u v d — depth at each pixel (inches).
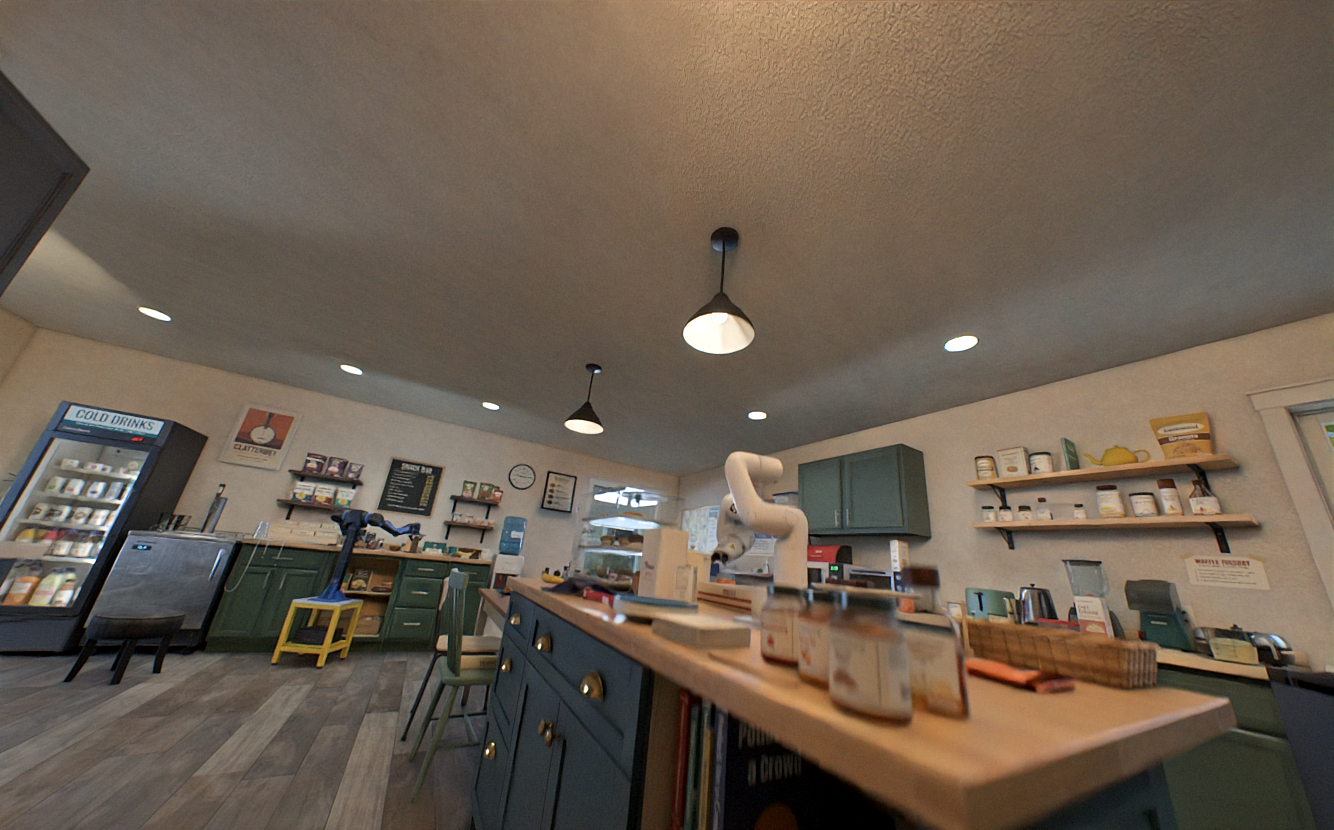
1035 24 39.13
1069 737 15.09
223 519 145.17
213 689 97.90
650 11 41.14
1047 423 100.26
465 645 94.84
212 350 136.51
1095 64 41.53
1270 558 69.65
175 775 64.29
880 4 38.91
